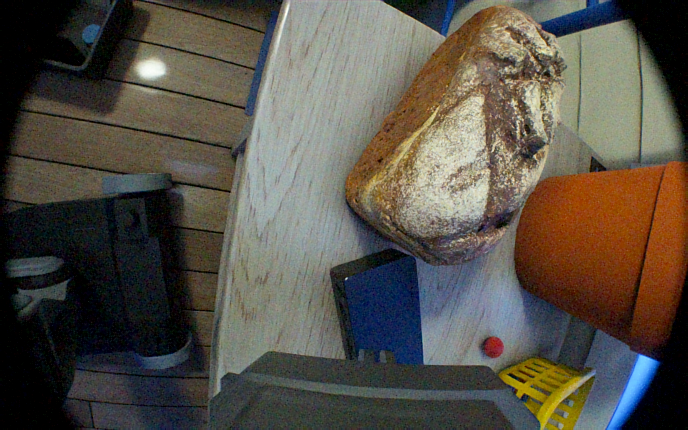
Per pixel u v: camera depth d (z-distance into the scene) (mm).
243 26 898
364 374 97
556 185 273
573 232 229
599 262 202
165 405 928
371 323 194
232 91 917
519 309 320
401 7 870
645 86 335
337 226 200
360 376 95
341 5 179
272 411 73
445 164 115
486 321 291
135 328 689
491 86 120
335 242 201
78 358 774
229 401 89
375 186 139
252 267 178
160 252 721
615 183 212
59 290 473
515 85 124
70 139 711
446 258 143
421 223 126
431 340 257
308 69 177
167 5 775
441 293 253
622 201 195
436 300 251
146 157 828
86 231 642
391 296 198
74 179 733
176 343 760
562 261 238
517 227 293
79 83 696
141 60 773
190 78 852
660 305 150
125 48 743
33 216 569
